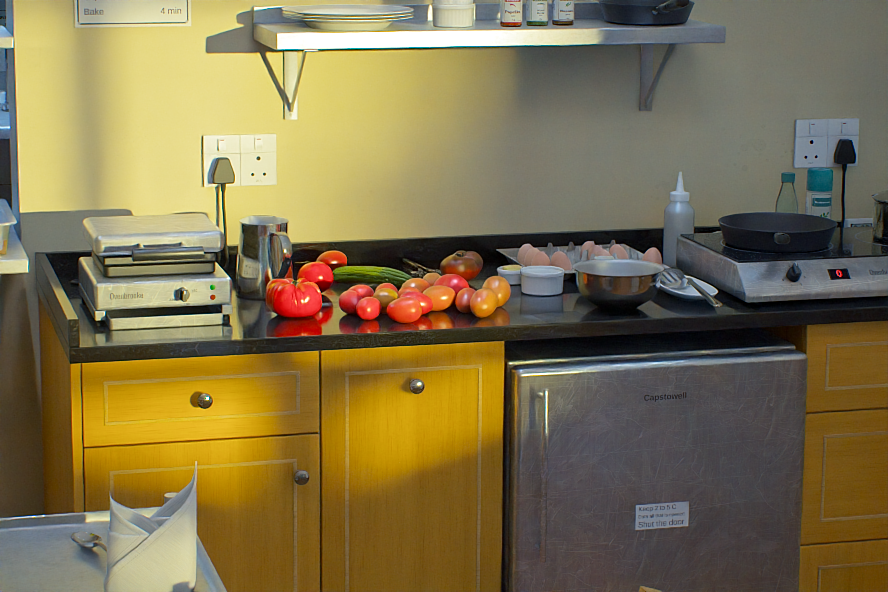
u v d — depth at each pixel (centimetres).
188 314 421.8
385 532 419.6
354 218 475.8
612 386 421.5
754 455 432.3
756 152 497.8
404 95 473.5
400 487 418.7
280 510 413.2
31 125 453.8
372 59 470.2
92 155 458.3
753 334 446.4
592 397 420.8
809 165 500.7
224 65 462.0
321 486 414.6
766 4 491.6
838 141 501.0
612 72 485.1
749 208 500.0
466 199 481.7
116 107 457.7
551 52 480.4
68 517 309.9
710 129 493.8
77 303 432.2
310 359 409.1
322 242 472.9
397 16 442.8
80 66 454.1
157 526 286.3
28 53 450.8
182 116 461.7
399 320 415.4
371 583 420.8
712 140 494.4
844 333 437.4
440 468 420.1
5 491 467.0
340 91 469.6
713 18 488.9
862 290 438.4
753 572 437.2
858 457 443.5
